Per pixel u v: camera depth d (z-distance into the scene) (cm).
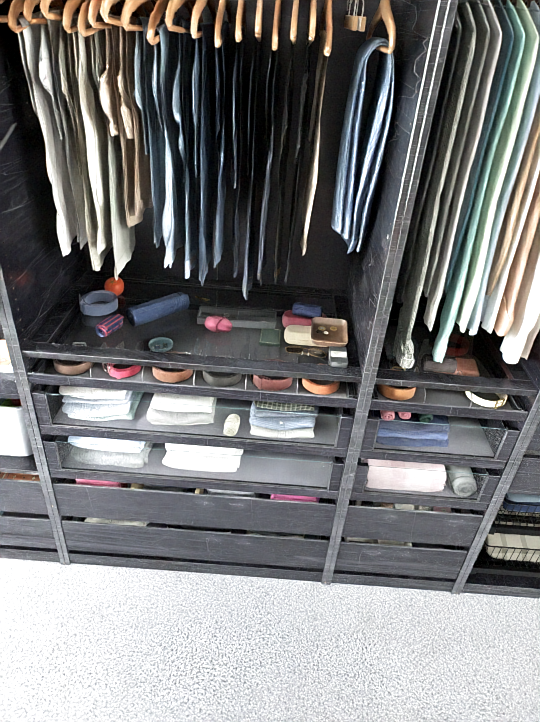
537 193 128.4
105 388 154.2
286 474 181.4
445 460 164.8
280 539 189.0
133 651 176.7
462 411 153.9
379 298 134.4
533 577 203.1
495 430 168.8
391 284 132.1
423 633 188.8
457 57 118.1
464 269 134.5
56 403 169.6
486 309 144.6
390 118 128.1
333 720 163.5
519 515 194.8
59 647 176.1
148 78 130.1
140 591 194.7
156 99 127.3
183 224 163.7
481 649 185.4
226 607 191.8
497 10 117.9
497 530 183.7
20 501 183.0
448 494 178.8
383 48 118.8
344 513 179.5
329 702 167.7
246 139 168.0
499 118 119.0
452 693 172.5
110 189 142.1
